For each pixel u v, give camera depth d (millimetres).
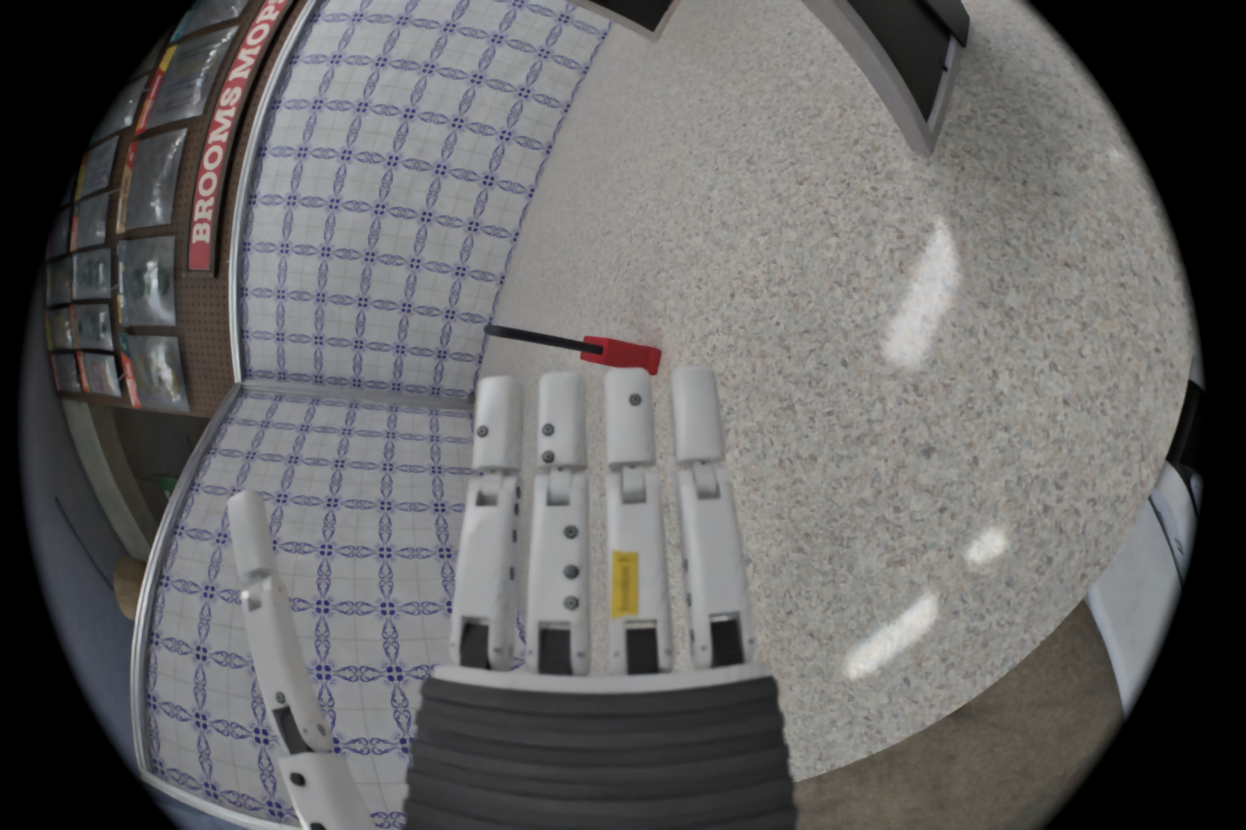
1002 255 79
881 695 108
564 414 104
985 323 92
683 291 260
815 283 168
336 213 502
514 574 89
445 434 784
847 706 120
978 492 94
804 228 171
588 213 417
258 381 593
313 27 205
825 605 148
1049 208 50
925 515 114
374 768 227
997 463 87
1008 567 75
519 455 107
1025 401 77
